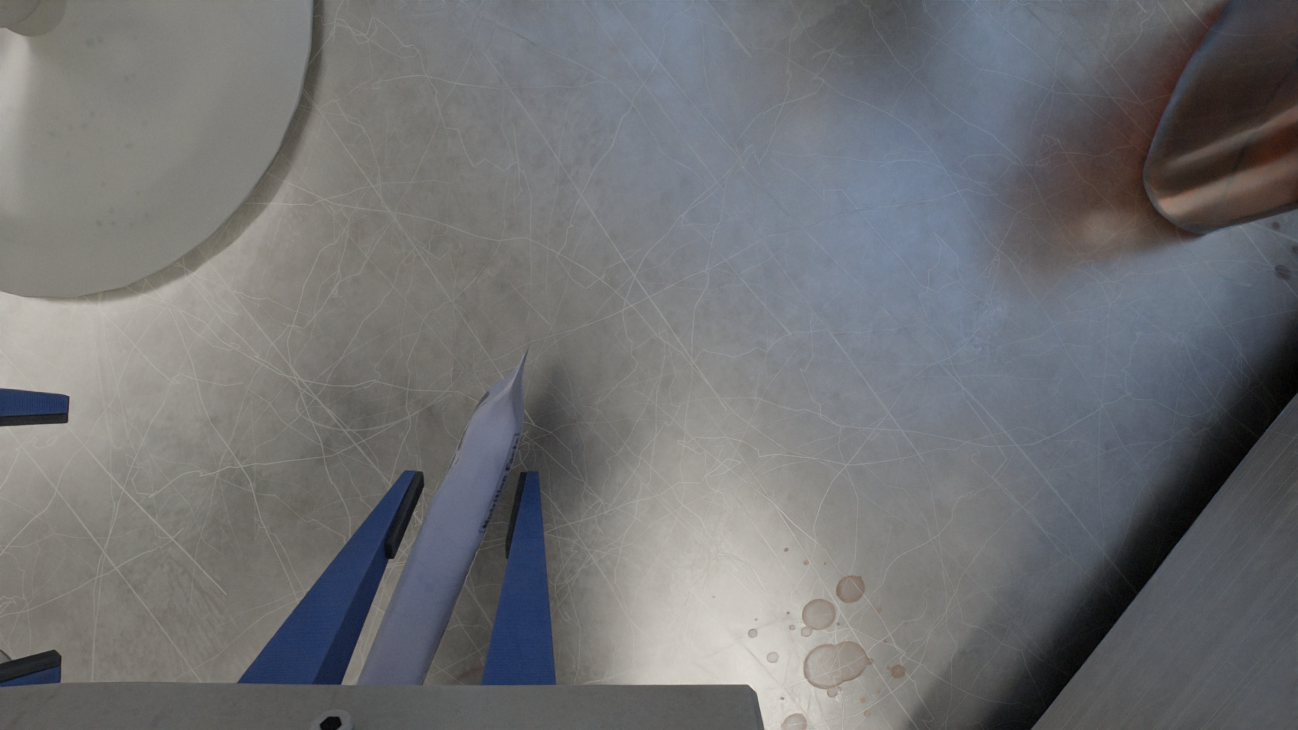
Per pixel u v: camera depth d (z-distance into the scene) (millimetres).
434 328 282
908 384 285
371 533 186
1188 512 285
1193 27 292
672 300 284
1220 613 231
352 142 284
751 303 285
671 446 282
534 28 287
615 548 281
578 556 280
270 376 280
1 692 111
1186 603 245
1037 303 287
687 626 280
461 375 282
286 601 277
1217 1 293
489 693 114
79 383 279
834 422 284
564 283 284
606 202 285
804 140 288
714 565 281
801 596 281
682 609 280
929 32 290
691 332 284
